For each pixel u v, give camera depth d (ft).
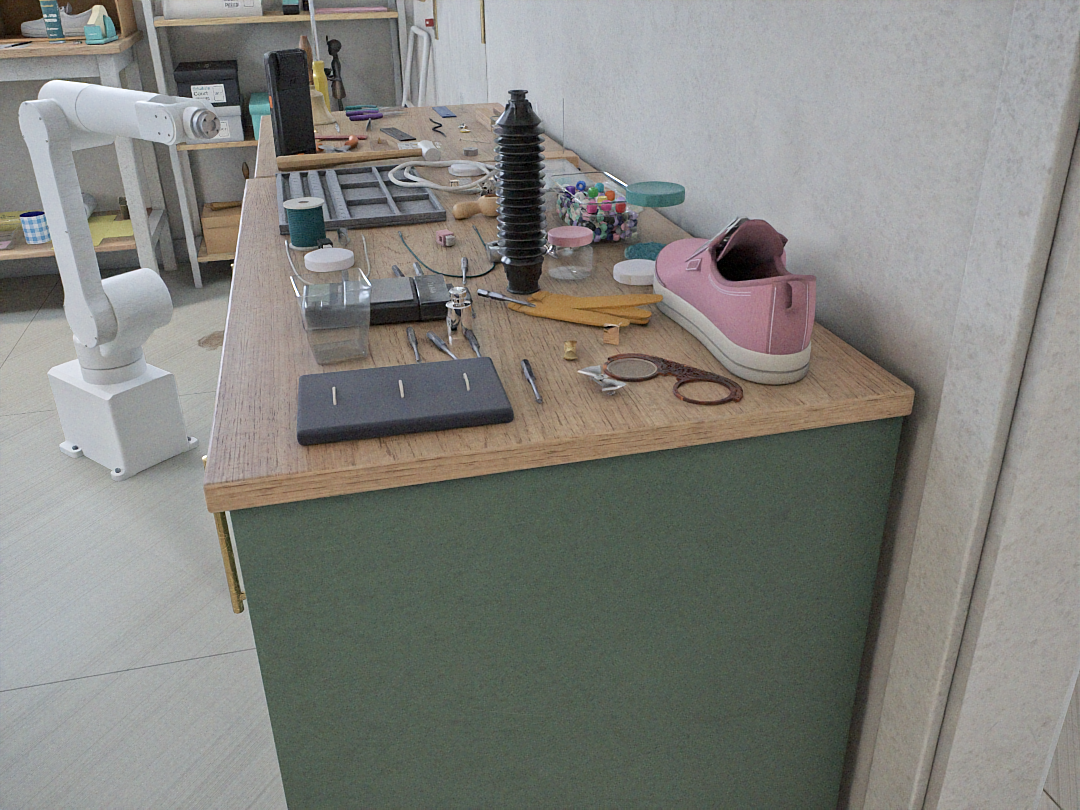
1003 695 2.416
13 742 5.037
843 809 3.084
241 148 12.392
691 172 3.655
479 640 2.348
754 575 2.479
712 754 2.740
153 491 7.366
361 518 2.116
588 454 2.152
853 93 2.525
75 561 6.535
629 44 4.147
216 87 10.888
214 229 11.643
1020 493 2.118
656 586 2.413
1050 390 2.008
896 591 2.621
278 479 1.989
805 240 2.870
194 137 5.724
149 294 7.140
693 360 2.491
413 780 2.496
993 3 1.982
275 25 11.868
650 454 2.233
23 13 11.011
